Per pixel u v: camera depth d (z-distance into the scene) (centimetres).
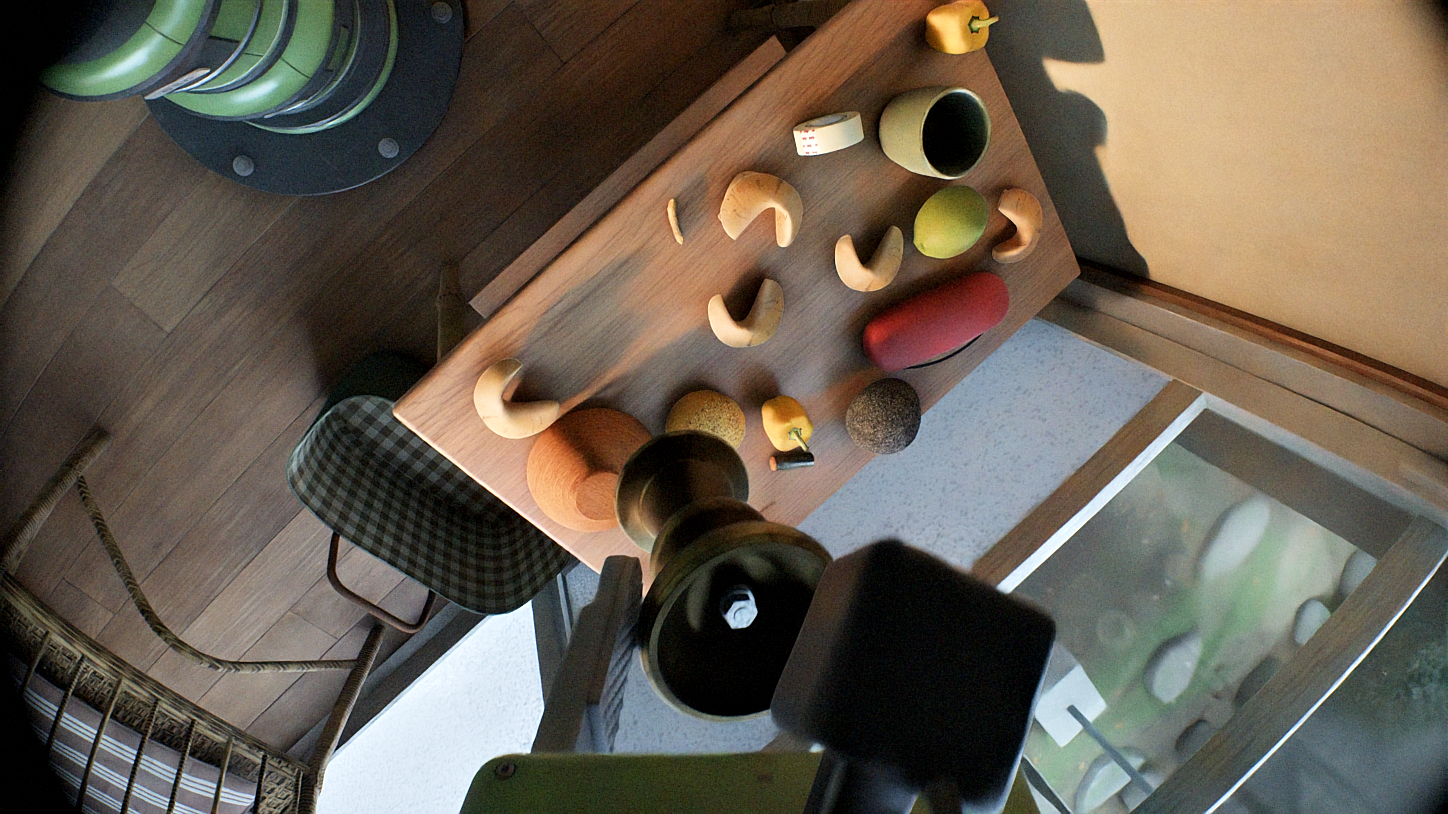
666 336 60.4
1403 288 45.8
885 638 7.1
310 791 82.1
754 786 12.5
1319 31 38.2
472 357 55.2
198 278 87.6
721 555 20.2
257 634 110.5
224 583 105.1
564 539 64.9
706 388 63.9
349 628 116.3
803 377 67.2
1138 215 68.6
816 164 59.0
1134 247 73.2
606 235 55.2
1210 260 63.9
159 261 84.8
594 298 56.9
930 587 7.3
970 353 73.4
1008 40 65.7
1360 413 55.8
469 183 96.1
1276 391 63.4
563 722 15.5
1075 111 65.2
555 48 93.0
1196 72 49.5
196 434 95.1
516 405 56.3
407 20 81.4
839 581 8.2
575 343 57.8
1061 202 79.1
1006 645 7.3
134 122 77.3
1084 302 86.4
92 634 99.3
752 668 23.7
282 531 105.5
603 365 59.4
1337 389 56.6
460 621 119.7
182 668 107.6
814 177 59.4
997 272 70.4
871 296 66.2
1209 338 68.8
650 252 57.0
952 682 7.0
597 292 56.7
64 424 87.0
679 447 29.6
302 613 112.0
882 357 65.3
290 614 111.3
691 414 61.3
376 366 92.6
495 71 91.5
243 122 79.0
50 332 81.9
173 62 35.8
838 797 8.1
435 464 110.1
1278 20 40.3
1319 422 58.8
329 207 90.6
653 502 28.4
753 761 13.1
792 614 23.9
